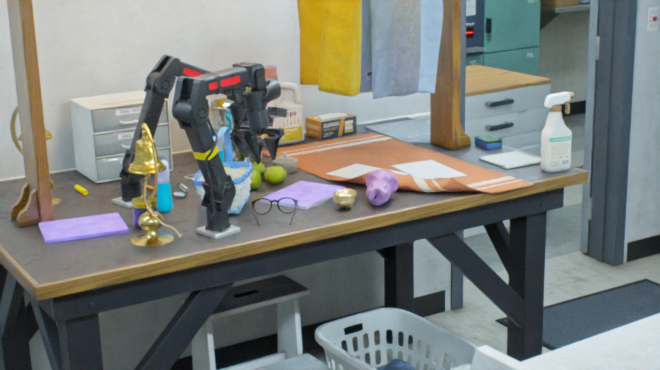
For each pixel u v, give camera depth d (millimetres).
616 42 5051
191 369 4205
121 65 3782
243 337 4300
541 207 3576
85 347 2882
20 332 3600
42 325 3069
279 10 4052
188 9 3863
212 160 2953
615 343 2457
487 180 3486
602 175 5259
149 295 2903
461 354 3871
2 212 3286
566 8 7904
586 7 8003
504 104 5660
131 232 3071
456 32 3765
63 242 3000
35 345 3854
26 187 3200
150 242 2966
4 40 3555
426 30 3462
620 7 4994
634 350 2419
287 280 3835
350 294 4526
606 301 4862
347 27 3422
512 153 3783
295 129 4011
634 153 5216
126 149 3337
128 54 3786
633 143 5197
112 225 3104
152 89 3275
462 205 3325
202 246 2940
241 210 3248
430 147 3935
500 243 3835
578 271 5252
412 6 3547
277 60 4096
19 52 3053
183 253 2889
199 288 2977
